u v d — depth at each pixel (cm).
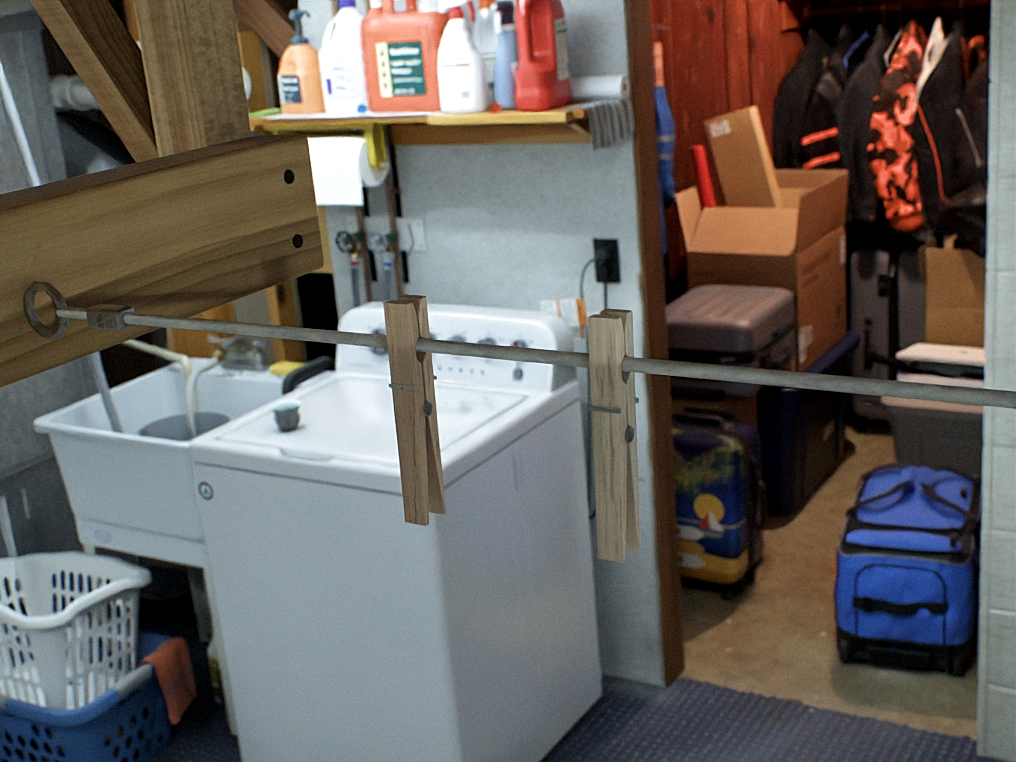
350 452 296.1
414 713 301.8
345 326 357.4
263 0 371.4
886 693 352.9
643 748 338.0
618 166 325.3
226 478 310.8
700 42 503.9
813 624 391.5
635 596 361.1
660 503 350.1
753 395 442.9
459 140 344.4
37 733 359.5
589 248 336.3
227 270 68.4
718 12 496.8
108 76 74.1
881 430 537.0
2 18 391.9
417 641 294.5
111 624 343.0
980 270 456.4
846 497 476.9
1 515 406.7
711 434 400.7
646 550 354.7
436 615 289.5
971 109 465.6
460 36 310.7
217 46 71.8
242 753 338.3
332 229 377.6
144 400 385.7
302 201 72.9
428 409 47.9
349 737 315.5
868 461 507.1
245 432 315.3
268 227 70.7
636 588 360.1
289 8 391.4
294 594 310.6
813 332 468.5
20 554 414.0
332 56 335.1
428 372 47.9
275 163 70.8
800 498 470.1
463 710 299.6
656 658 363.6
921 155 479.1
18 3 396.4
